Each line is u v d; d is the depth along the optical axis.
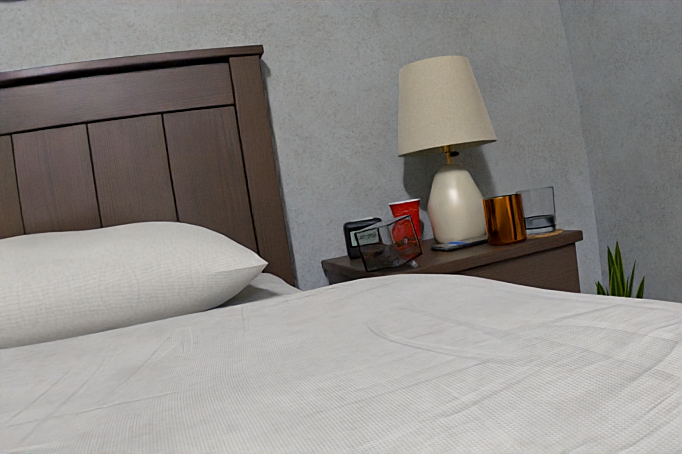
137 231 0.653
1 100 0.941
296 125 1.215
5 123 0.944
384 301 0.309
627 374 0.130
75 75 1.006
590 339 0.155
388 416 0.141
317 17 1.236
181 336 0.318
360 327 0.265
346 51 1.260
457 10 1.374
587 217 1.522
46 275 0.566
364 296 0.336
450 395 0.145
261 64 1.188
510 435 0.121
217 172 1.101
